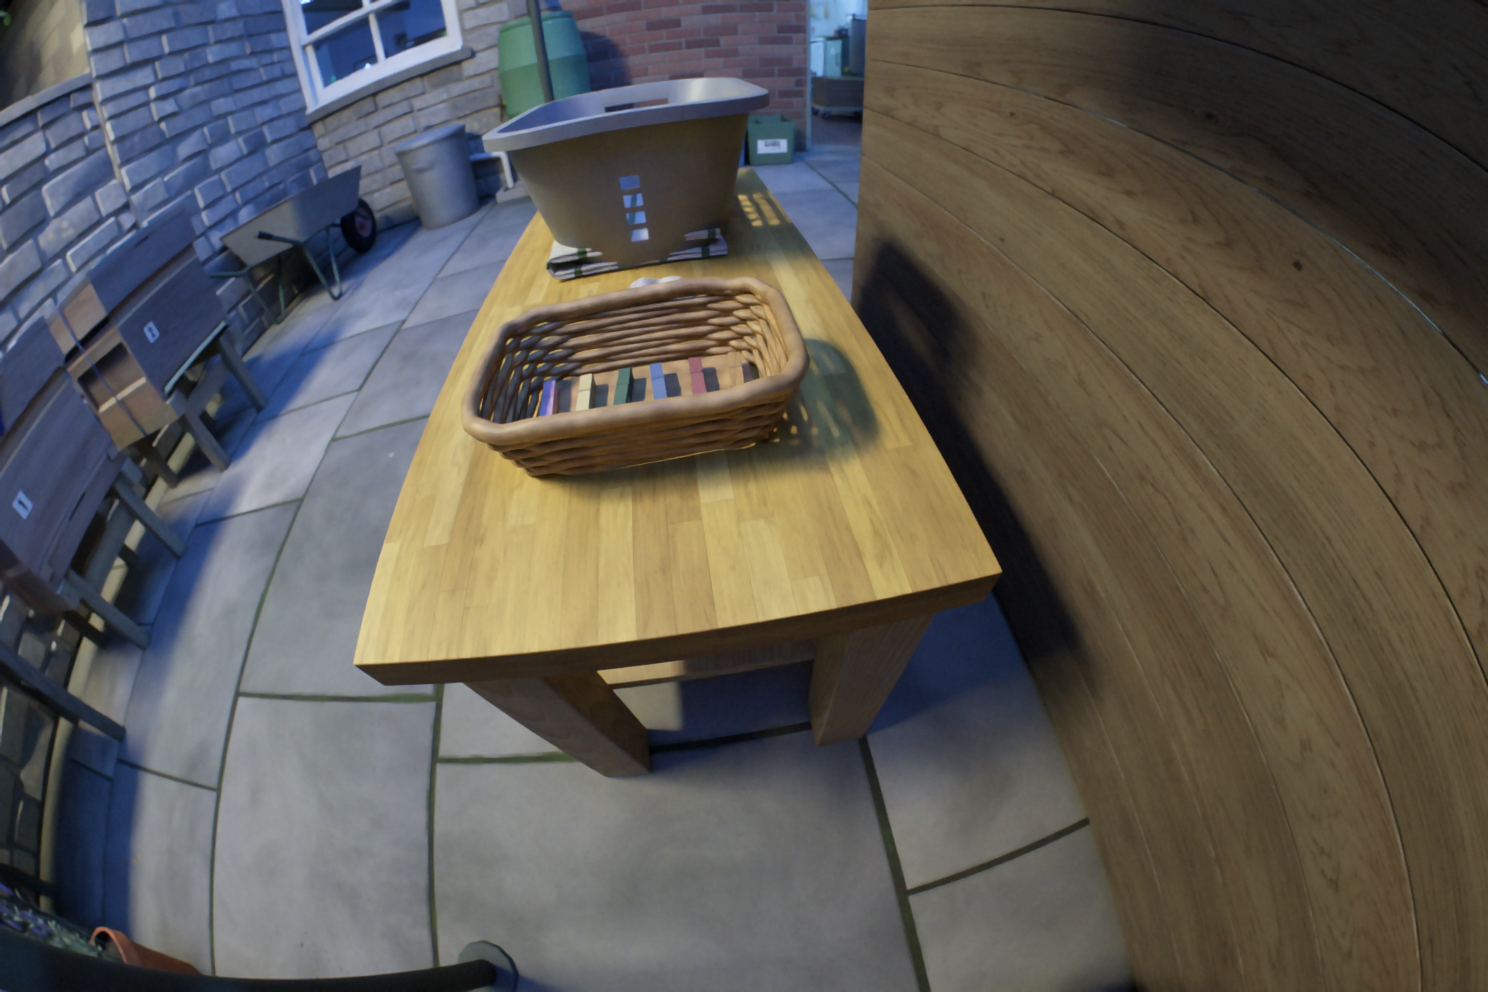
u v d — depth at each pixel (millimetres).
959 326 798
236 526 980
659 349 425
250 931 371
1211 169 266
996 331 691
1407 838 102
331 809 569
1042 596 675
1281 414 269
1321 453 234
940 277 823
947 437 924
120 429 814
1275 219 224
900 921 511
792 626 289
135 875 317
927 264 858
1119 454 485
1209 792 341
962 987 435
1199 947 286
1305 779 226
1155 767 431
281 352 1649
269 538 951
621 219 515
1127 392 455
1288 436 265
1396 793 129
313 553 921
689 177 488
